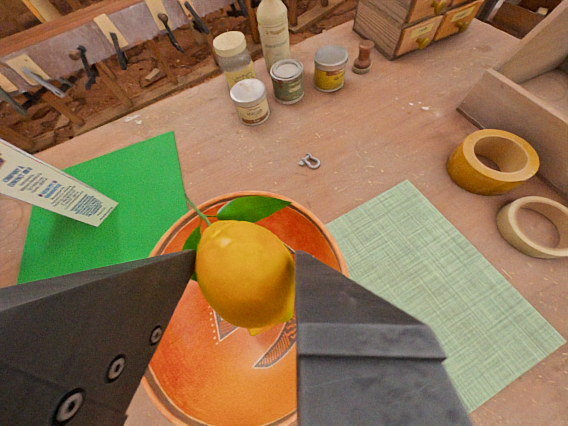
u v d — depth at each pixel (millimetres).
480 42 523
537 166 321
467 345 277
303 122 476
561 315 280
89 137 535
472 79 474
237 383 253
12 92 1010
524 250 310
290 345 276
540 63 404
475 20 562
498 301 293
